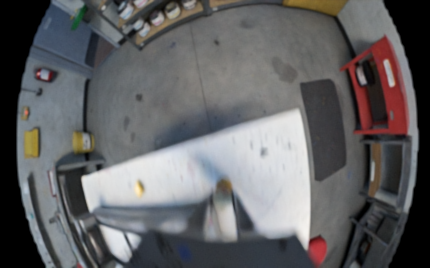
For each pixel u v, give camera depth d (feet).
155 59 3.832
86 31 3.197
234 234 0.633
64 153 2.709
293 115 0.593
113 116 4.112
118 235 0.585
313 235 3.099
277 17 3.260
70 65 2.589
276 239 0.210
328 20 2.867
